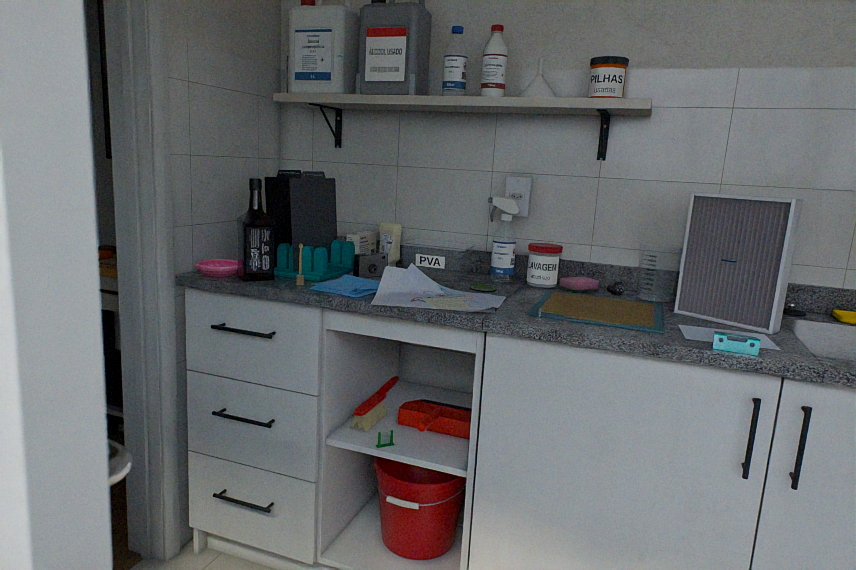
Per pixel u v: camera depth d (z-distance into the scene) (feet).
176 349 5.834
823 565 4.040
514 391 4.599
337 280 5.400
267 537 5.708
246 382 5.498
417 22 5.670
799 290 5.342
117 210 5.494
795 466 3.887
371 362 6.168
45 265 0.862
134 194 5.343
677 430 4.222
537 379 4.519
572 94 5.802
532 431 4.601
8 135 0.796
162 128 5.285
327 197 6.092
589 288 5.666
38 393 0.879
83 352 0.932
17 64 0.795
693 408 4.161
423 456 5.176
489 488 4.808
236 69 6.162
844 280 5.275
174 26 5.341
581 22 5.672
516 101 5.326
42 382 0.882
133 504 6.049
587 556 4.611
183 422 6.054
